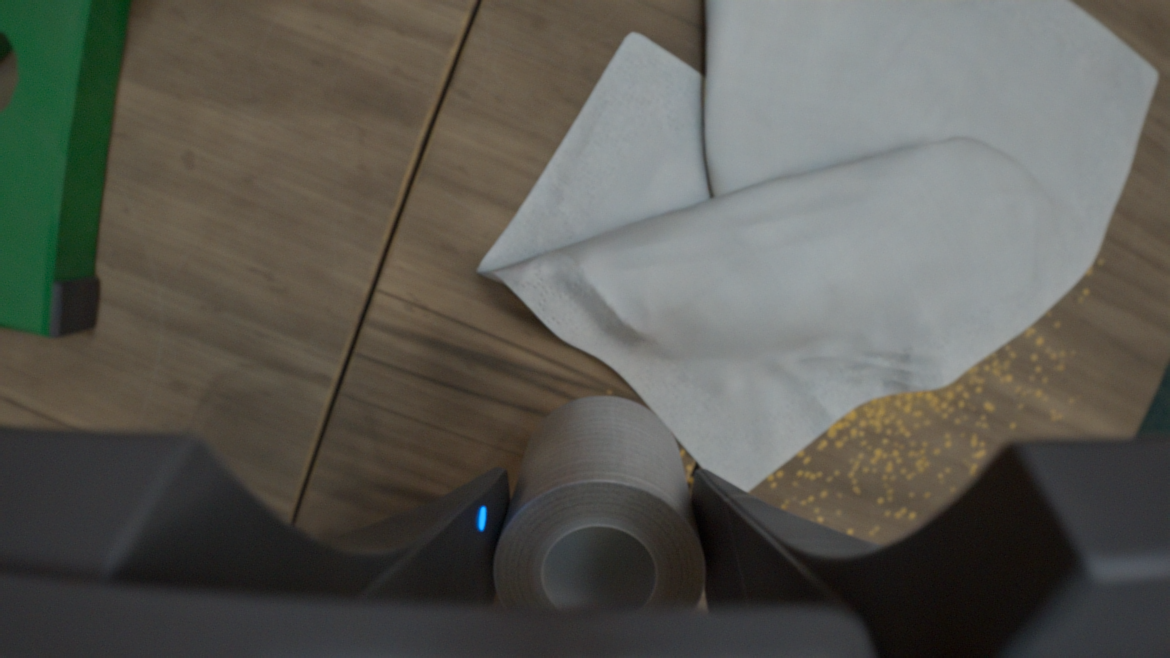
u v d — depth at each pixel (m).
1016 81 0.238
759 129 0.229
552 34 0.229
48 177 0.199
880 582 0.059
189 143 0.227
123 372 0.238
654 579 0.133
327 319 0.240
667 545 0.128
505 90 0.231
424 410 0.248
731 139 0.226
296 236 0.234
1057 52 0.237
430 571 0.090
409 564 0.081
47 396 0.238
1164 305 0.259
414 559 0.083
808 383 0.250
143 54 0.220
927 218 0.209
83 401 0.239
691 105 0.233
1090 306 0.257
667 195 0.238
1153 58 0.241
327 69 0.226
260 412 0.244
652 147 0.235
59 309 0.210
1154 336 0.261
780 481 0.261
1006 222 0.216
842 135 0.235
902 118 0.237
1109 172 0.246
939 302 0.223
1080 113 0.241
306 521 0.252
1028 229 0.222
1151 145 0.247
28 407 0.238
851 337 0.234
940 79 0.236
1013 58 0.236
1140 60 0.239
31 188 0.199
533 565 0.130
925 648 0.050
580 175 0.234
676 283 0.207
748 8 0.217
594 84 0.232
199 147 0.227
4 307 0.205
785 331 0.224
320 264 0.236
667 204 0.238
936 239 0.212
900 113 0.237
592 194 0.236
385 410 0.247
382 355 0.244
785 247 0.208
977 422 0.262
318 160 0.231
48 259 0.204
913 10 0.231
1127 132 0.244
